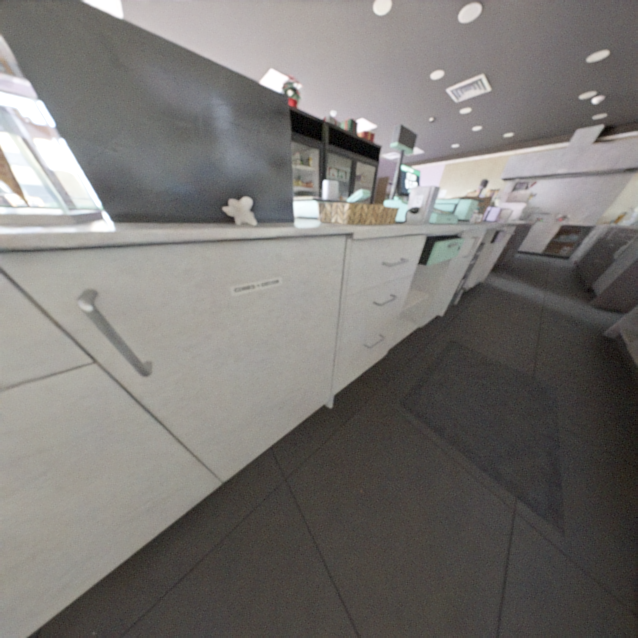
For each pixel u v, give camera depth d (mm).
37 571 309
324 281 447
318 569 487
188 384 334
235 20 2096
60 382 221
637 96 3042
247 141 303
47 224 208
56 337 203
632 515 601
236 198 330
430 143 5329
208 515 565
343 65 2666
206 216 314
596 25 1986
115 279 212
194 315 287
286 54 2521
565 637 419
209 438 434
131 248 209
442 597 458
